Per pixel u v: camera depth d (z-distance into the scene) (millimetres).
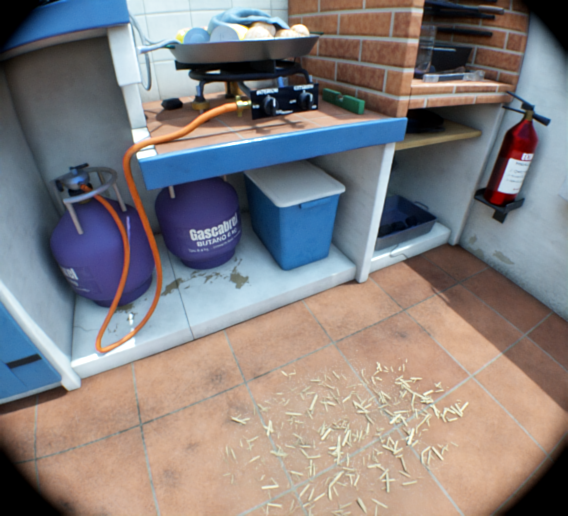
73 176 788
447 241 1359
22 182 813
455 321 1003
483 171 1133
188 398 808
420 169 1391
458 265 1238
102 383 836
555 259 971
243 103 645
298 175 1082
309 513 589
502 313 1021
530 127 862
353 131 726
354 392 817
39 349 690
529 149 879
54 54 826
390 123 762
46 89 869
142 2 851
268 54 654
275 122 741
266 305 1030
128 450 691
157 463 670
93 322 933
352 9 774
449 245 1350
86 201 847
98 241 822
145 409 779
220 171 632
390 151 854
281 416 769
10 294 599
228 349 936
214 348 939
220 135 662
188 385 840
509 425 710
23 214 773
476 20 927
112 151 1075
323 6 875
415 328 986
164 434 728
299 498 615
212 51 634
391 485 627
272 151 660
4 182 693
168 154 569
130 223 897
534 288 1070
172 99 890
